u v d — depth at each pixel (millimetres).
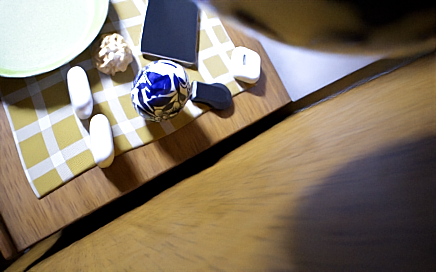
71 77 268
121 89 338
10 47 272
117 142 322
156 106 284
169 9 386
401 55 300
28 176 264
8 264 755
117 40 324
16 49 276
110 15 349
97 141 268
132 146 329
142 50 353
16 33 278
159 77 271
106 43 313
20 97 275
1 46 266
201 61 401
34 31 290
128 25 359
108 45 315
